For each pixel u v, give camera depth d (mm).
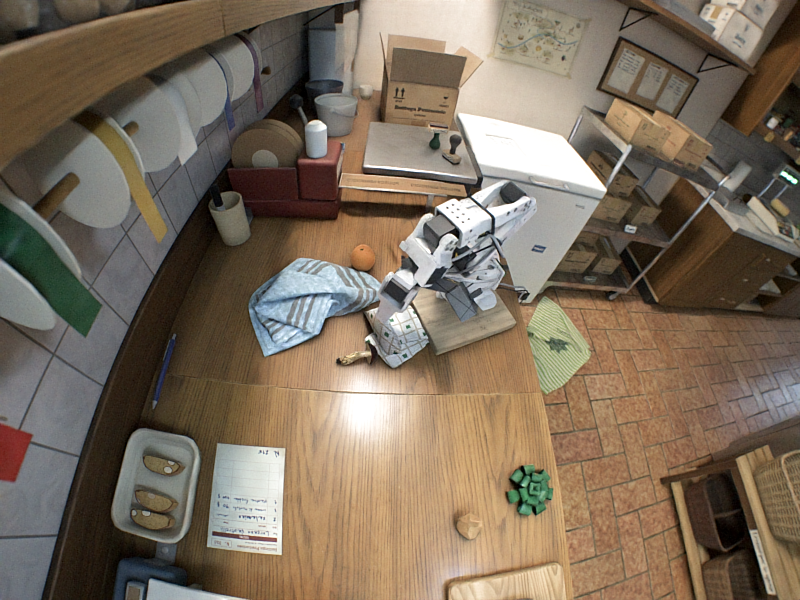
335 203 652
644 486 1166
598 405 1432
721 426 1384
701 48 928
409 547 334
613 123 1179
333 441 410
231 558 291
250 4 166
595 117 1171
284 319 489
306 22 967
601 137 1454
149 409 385
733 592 726
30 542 157
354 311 536
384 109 938
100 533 245
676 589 839
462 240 357
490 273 516
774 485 644
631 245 2100
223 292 535
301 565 303
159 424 375
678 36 921
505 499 382
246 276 563
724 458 1019
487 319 549
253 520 326
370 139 802
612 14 920
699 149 1037
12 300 105
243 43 297
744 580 710
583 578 914
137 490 299
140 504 298
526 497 362
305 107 1102
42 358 213
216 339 477
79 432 255
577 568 943
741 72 959
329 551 319
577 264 1735
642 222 1472
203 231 564
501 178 1098
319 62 1030
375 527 346
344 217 696
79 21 82
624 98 1229
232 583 272
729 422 1403
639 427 1365
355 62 1197
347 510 356
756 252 1336
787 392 1592
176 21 102
